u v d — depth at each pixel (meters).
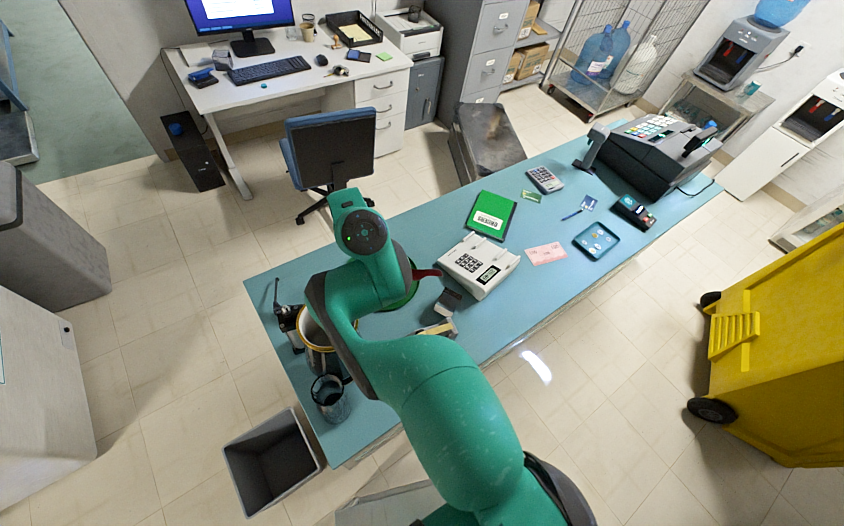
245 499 1.203
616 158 1.516
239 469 1.287
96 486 1.421
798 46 2.587
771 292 1.793
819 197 2.859
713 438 1.844
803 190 2.919
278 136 2.734
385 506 0.858
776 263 1.839
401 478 1.568
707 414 1.825
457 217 1.288
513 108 3.381
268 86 1.873
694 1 2.978
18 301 1.441
